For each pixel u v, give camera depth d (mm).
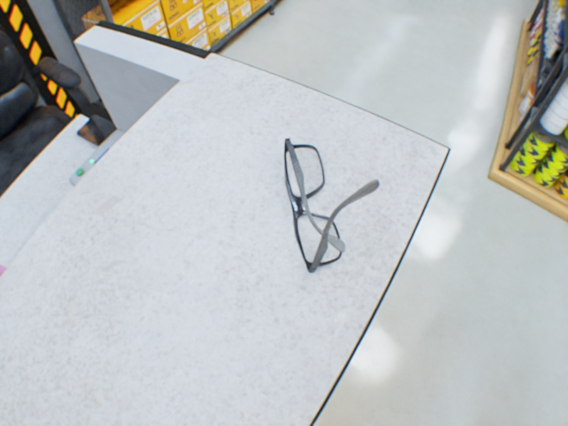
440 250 1485
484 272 1425
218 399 285
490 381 1201
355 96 1945
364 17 2354
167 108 452
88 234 365
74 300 329
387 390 1220
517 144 1442
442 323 1331
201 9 1775
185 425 273
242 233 361
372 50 2155
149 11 1494
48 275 342
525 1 2621
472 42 2228
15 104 1189
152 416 277
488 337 1288
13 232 722
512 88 1909
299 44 2194
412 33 2259
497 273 1419
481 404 1161
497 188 1630
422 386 1218
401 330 1328
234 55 2157
